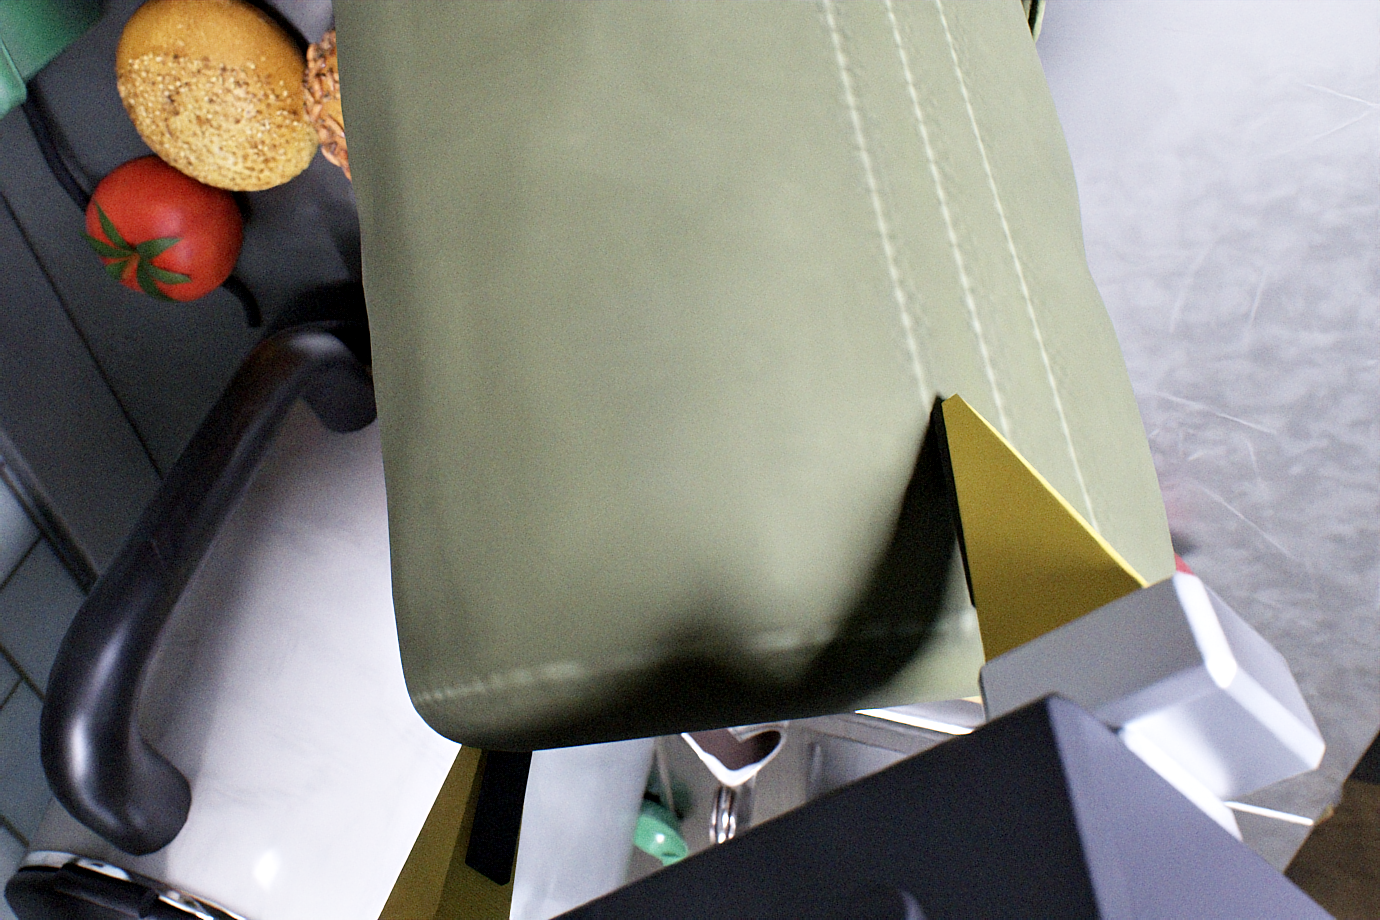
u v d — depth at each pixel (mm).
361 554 379
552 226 154
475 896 160
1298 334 342
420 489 159
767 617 132
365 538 383
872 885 87
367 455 403
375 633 366
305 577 372
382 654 364
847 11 180
